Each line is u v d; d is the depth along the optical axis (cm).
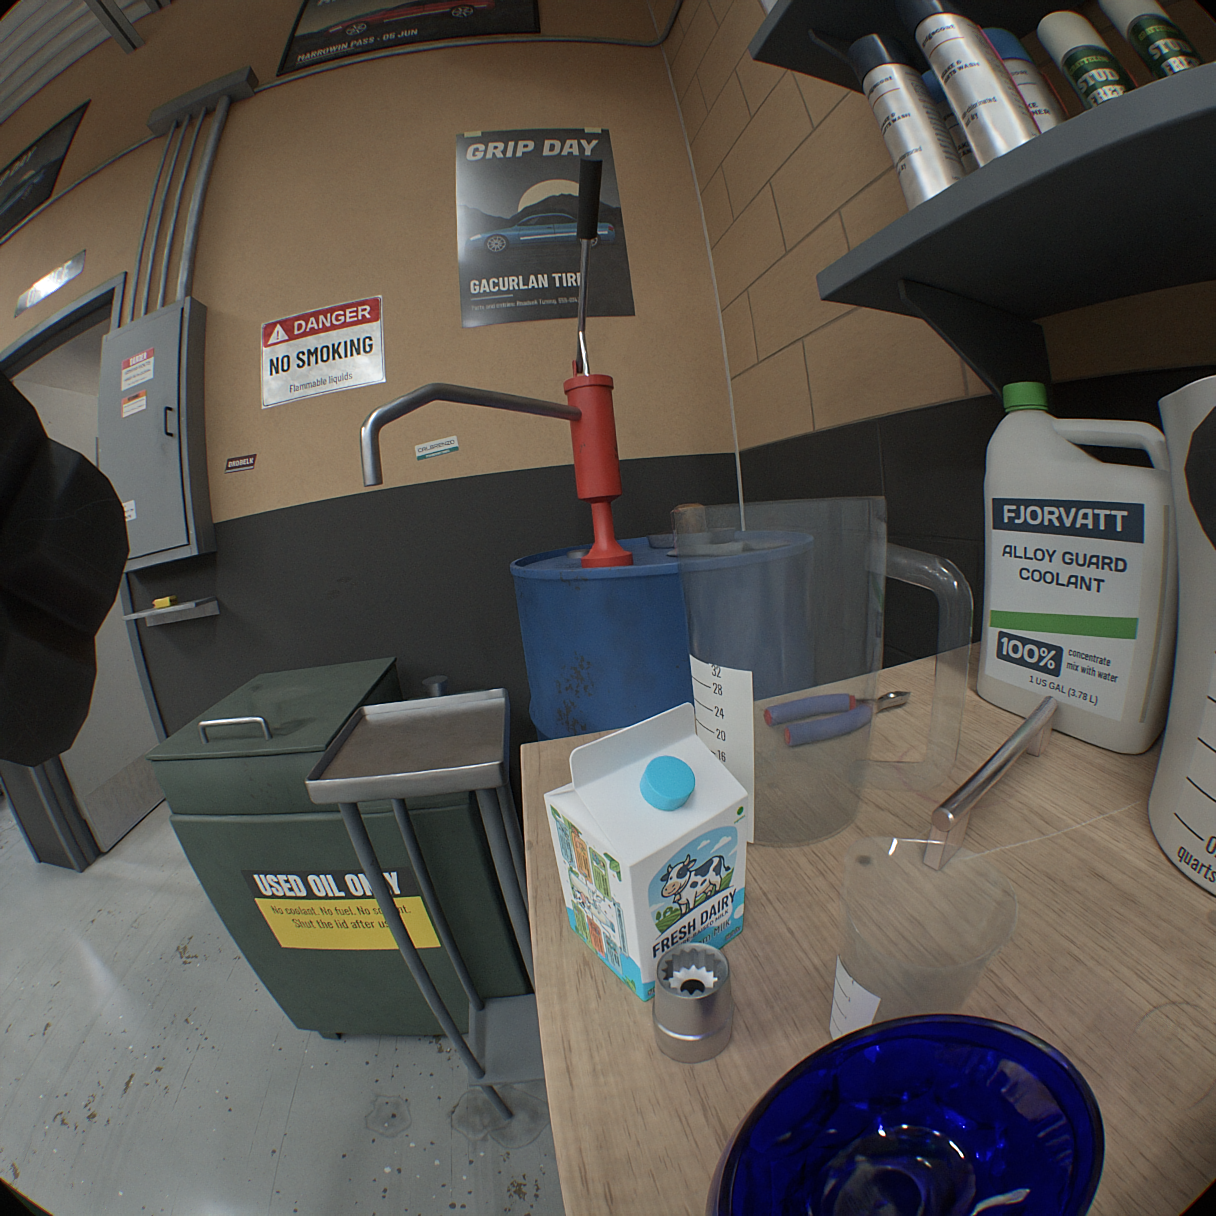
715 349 123.3
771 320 98.0
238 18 60.3
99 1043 43.6
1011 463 30.7
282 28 69.7
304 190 93.0
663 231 114.7
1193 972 5.9
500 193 104.8
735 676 23.7
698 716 27.3
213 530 105.8
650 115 106.2
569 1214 7.1
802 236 77.9
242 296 96.2
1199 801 10.9
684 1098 11.5
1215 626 11.3
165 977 77.4
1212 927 6.9
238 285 95.2
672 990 12.8
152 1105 36.2
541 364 116.2
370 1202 35.9
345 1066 68.5
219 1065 57.1
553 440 120.1
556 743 42.0
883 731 35.8
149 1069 45.7
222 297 94.7
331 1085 62.3
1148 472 19.0
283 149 87.5
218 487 104.8
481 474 118.3
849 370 77.0
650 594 66.7
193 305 87.0
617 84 101.9
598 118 104.1
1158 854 13.1
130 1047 48.7
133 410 86.0
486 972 75.4
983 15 15.0
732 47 69.8
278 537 110.7
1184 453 13.3
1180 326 19.8
